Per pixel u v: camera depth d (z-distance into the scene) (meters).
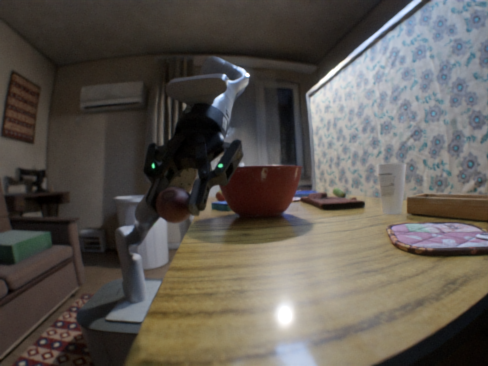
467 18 0.371
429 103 0.625
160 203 0.211
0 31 1.032
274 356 0.108
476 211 0.326
